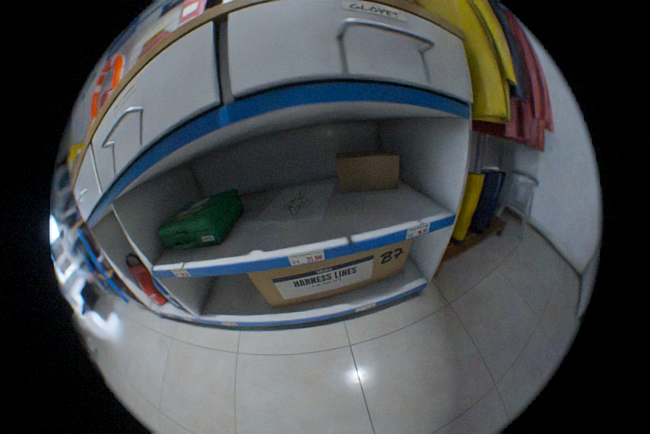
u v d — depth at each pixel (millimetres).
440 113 223
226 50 103
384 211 390
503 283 395
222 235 361
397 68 141
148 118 100
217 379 270
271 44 106
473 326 325
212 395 199
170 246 334
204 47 78
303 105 173
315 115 294
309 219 404
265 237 358
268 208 503
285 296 463
